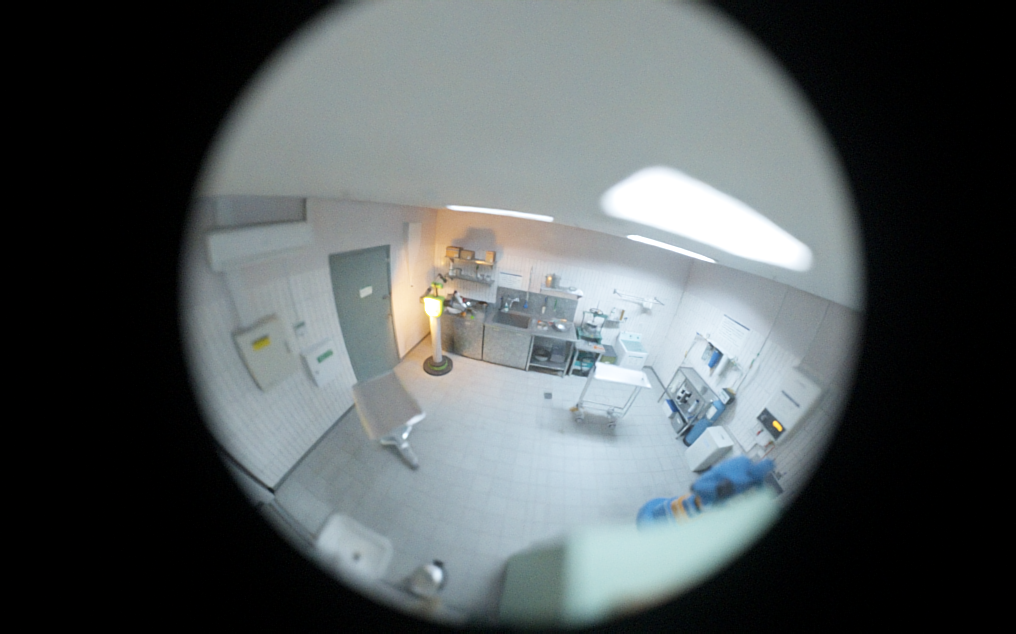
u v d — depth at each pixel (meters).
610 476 1.642
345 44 0.057
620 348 3.394
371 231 1.997
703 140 0.140
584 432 2.281
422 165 0.470
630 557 0.204
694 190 0.270
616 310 3.543
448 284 3.825
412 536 0.833
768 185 0.141
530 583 0.315
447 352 3.552
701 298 2.708
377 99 0.146
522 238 3.381
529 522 1.160
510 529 1.080
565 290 3.331
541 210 1.490
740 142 0.109
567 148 0.286
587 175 0.412
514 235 3.382
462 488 1.404
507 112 0.197
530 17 0.062
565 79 0.123
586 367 3.381
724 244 0.694
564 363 3.457
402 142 0.295
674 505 0.916
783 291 1.206
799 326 0.952
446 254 3.385
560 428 2.333
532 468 1.746
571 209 1.100
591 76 0.112
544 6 0.052
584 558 0.221
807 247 0.215
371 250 2.057
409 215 2.657
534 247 3.402
